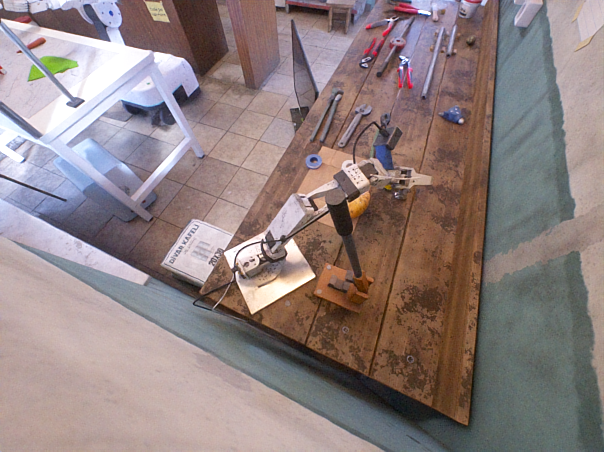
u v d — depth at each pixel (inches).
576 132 15.63
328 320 21.69
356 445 8.18
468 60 40.64
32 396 3.44
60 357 4.79
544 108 19.90
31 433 2.86
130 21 90.25
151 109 77.69
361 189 16.74
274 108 87.71
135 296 16.69
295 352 38.23
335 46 107.04
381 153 18.34
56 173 76.46
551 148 17.42
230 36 115.18
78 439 3.11
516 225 18.19
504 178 22.09
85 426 3.38
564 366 11.24
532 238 16.15
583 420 9.73
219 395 6.83
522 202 18.46
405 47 43.30
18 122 35.07
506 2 40.16
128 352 6.70
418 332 20.93
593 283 11.32
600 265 11.30
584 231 12.70
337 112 35.32
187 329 14.14
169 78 76.69
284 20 121.10
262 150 77.74
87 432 3.30
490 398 14.71
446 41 43.84
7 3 41.76
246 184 71.29
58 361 4.62
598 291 10.98
